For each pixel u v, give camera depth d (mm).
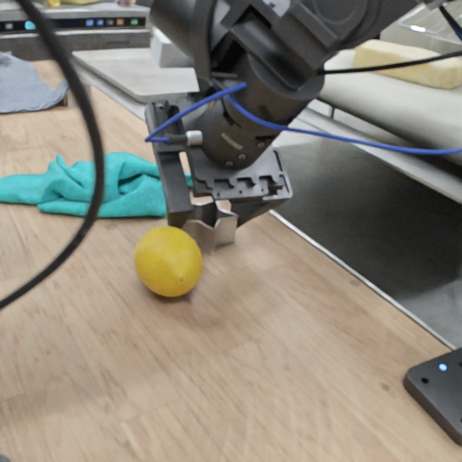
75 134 696
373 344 373
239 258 459
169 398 310
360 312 406
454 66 589
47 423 282
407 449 289
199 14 292
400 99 514
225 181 391
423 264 481
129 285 407
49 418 285
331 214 555
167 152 396
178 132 405
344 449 287
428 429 304
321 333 379
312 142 762
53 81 941
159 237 376
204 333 367
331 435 296
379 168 697
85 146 660
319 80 315
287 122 332
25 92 857
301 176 641
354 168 686
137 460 268
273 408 311
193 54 312
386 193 623
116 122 755
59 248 443
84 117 113
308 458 280
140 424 290
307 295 420
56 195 514
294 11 260
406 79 609
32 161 603
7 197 501
